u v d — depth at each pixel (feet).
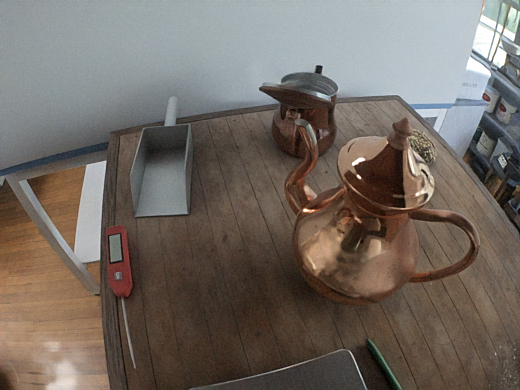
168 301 1.247
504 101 5.458
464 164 1.919
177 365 1.049
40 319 3.740
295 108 1.365
